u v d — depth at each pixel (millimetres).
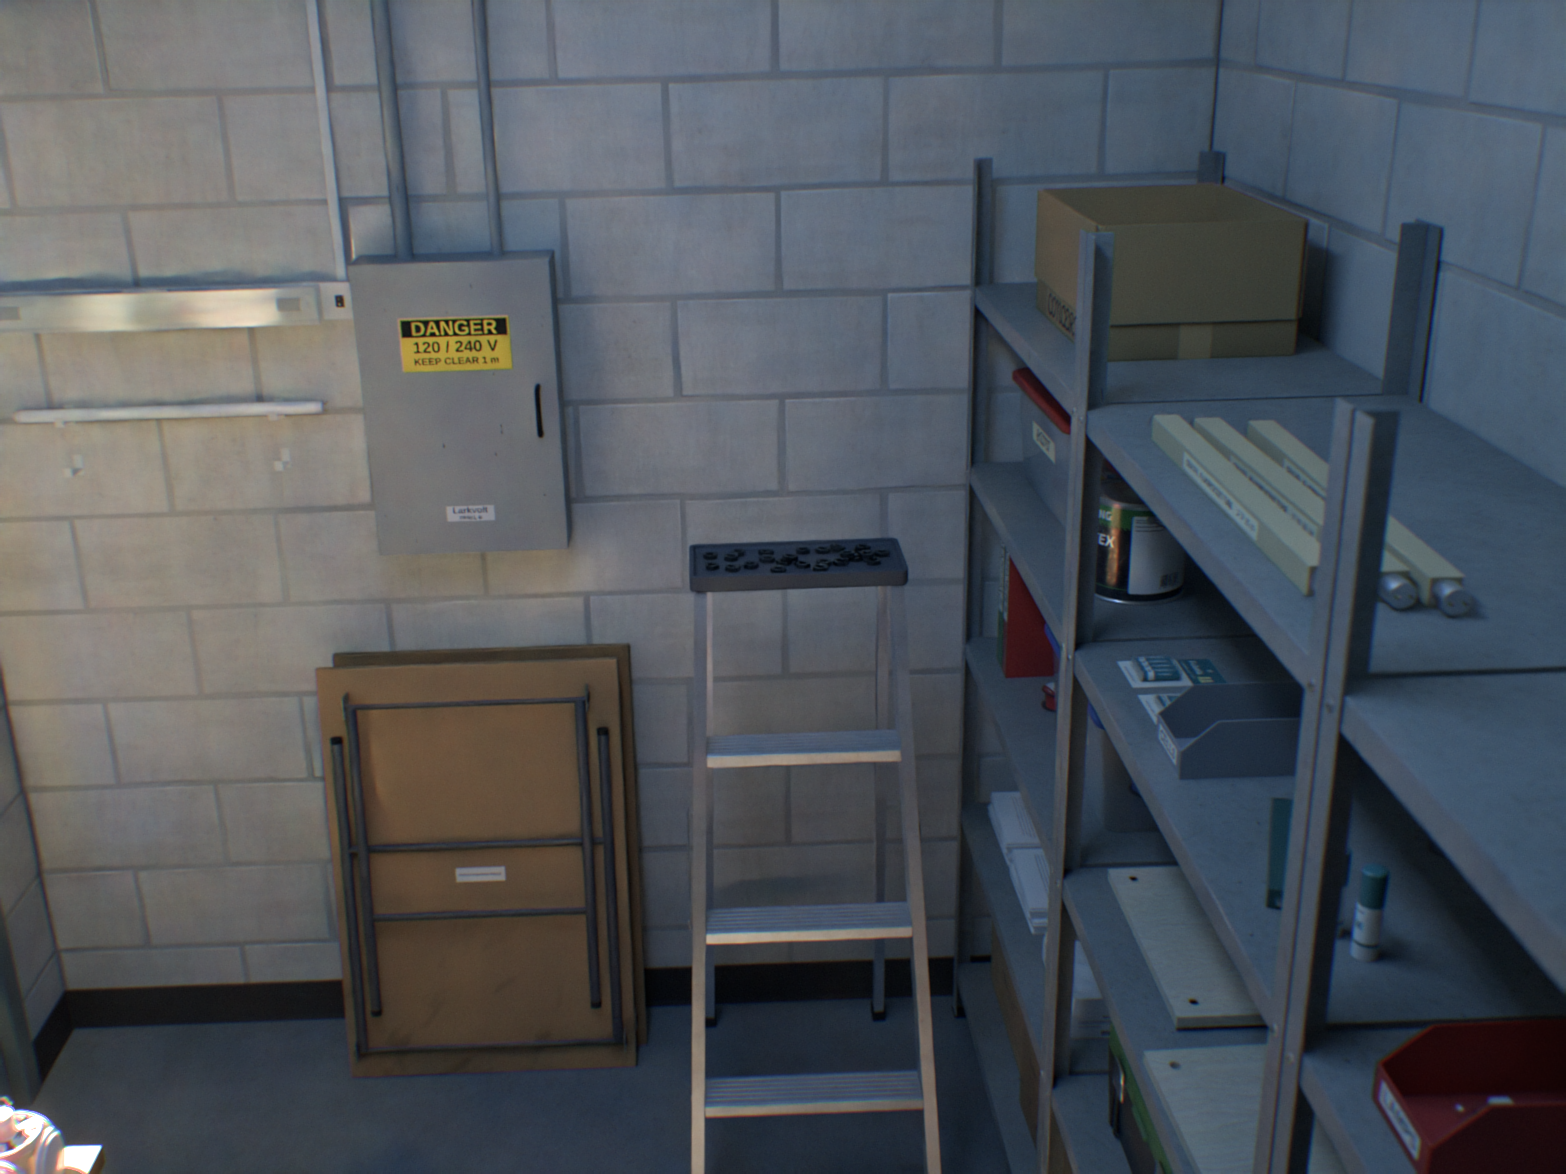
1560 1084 1364
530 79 2922
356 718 3198
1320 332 2499
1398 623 1438
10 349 3069
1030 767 2732
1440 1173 1265
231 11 2867
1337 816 1375
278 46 2890
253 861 3473
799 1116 3261
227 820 3435
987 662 3147
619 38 2899
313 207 2991
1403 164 2183
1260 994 1531
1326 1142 1828
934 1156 2859
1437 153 2082
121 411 3078
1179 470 1884
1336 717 1310
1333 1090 1378
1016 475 3052
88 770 3386
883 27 2905
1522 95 1863
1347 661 1289
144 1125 3289
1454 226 2042
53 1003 3512
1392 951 1567
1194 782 1898
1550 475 1831
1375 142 2271
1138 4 2902
